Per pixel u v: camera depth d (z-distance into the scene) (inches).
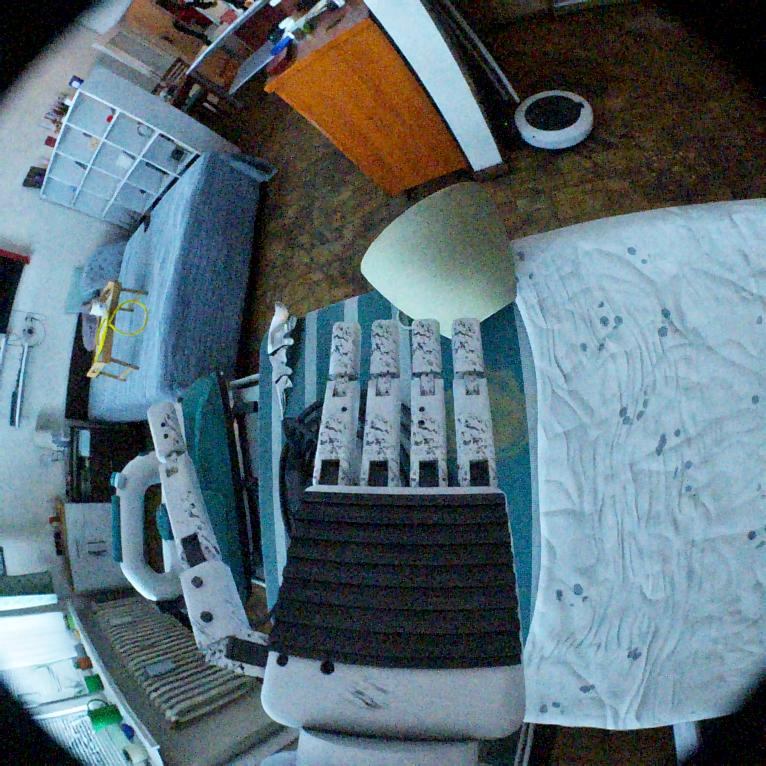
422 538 3.96
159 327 57.70
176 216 65.61
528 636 7.19
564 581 7.03
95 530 81.91
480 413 5.54
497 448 8.68
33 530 70.78
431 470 5.21
